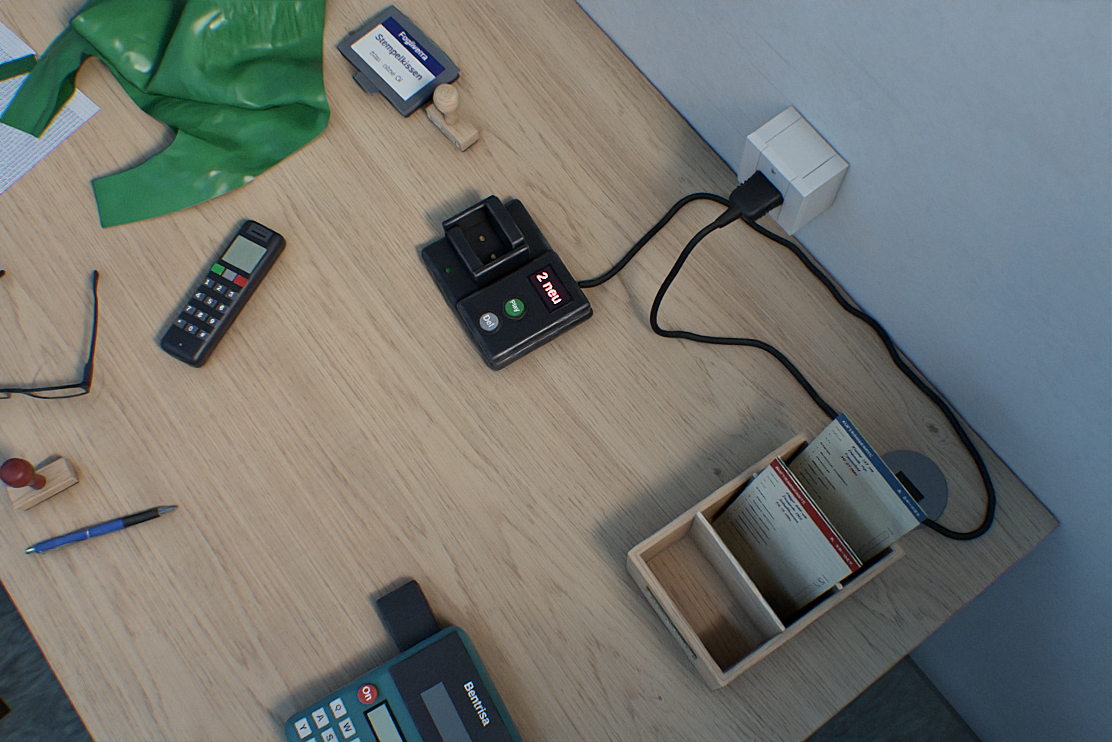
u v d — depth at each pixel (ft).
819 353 3.408
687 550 3.191
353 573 3.220
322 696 3.107
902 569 3.183
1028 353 2.811
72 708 5.459
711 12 3.105
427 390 3.401
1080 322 2.541
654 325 3.347
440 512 3.273
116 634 3.179
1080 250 2.380
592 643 3.137
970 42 2.264
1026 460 3.173
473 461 3.322
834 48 2.697
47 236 3.610
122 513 3.297
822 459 2.993
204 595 3.210
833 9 2.599
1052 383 2.803
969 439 3.305
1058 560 3.398
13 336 3.496
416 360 3.434
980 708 4.998
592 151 3.663
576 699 3.087
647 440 3.330
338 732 2.918
